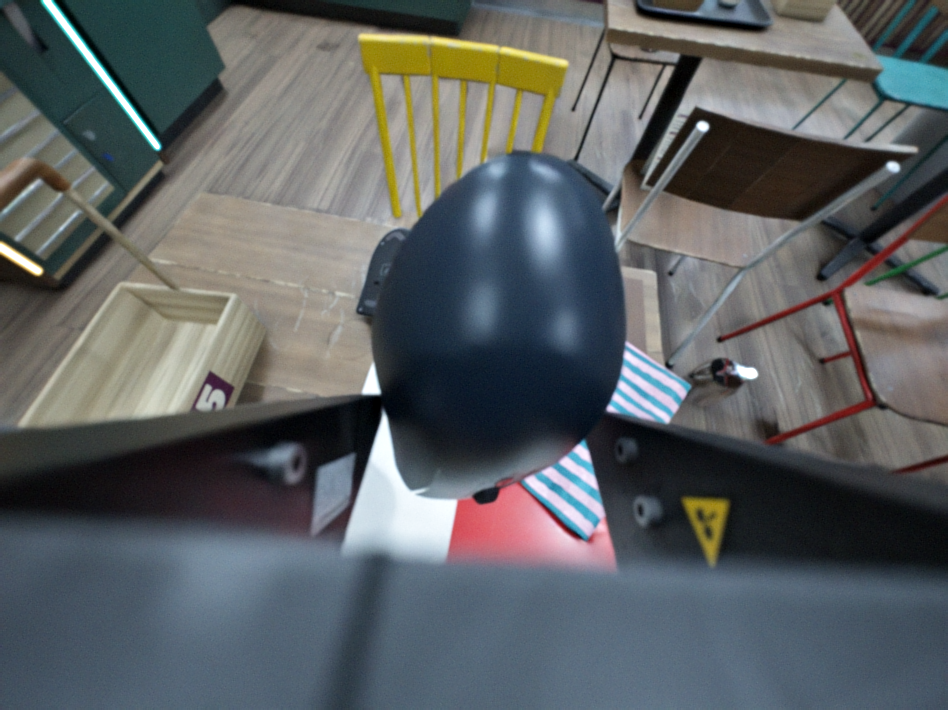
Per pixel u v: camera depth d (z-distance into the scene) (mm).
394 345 82
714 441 60
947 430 1261
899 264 1567
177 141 1715
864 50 909
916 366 831
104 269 1349
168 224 1472
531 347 70
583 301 70
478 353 71
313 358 416
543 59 670
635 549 79
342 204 1589
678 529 64
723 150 686
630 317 471
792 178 700
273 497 53
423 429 88
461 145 815
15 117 1069
